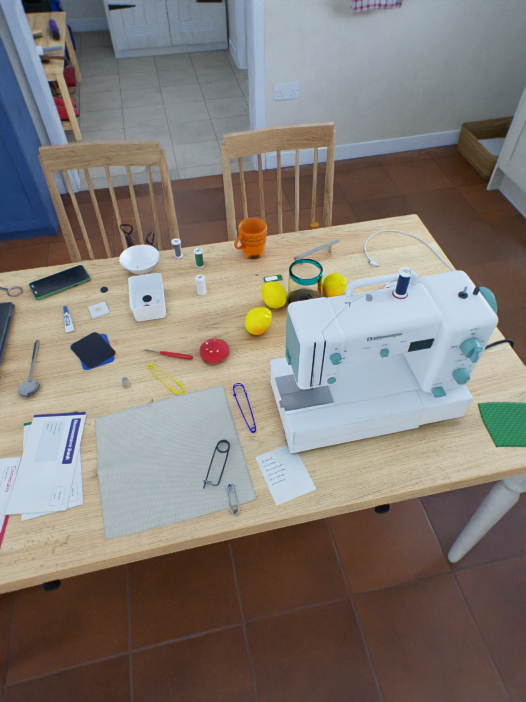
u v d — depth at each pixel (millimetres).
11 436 1071
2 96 2204
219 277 1391
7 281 1385
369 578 1590
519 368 1177
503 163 2808
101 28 4678
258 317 1200
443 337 900
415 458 1029
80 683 1424
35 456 1035
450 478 1001
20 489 989
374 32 2717
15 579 888
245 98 3794
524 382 1151
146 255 1425
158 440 1060
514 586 1576
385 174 3104
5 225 2605
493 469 1013
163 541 925
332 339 858
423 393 1030
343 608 1536
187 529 939
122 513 959
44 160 1616
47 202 2641
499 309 2347
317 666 1442
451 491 1773
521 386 1144
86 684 1422
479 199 2919
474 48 2903
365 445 1049
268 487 991
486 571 1603
